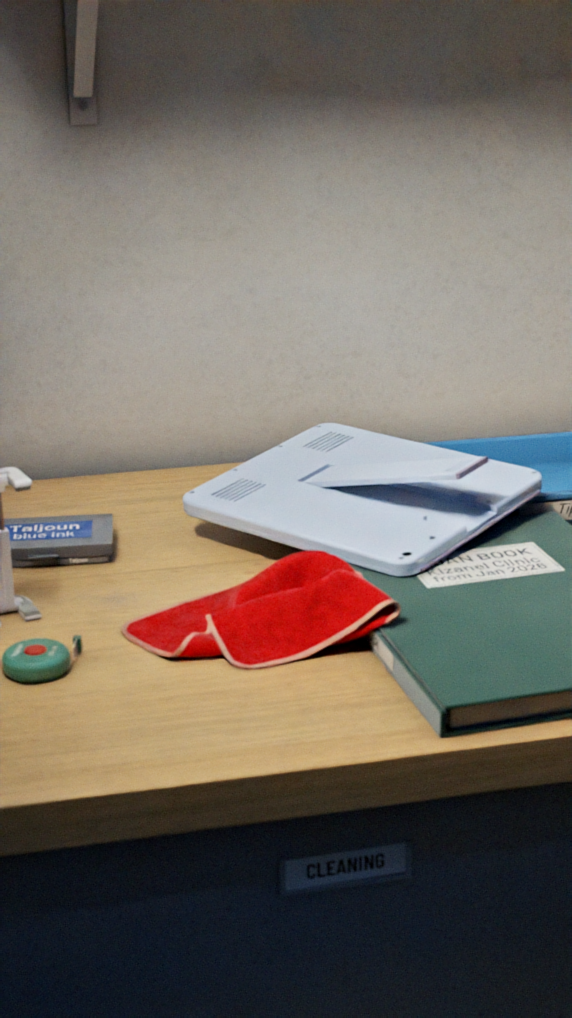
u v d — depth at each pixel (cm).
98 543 127.1
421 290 151.2
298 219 146.1
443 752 98.4
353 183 146.1
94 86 137.6
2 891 97.1
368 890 103.1
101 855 97.7
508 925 106.7
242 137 142.4
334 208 146.6
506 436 146.3
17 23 134.7
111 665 110.3
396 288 150.6
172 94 139.7
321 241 147.4
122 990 101.5
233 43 139.4
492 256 151.6
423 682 102.7
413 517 124.8
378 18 141.4
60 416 147.5
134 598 121.2
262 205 144.9
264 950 102.9
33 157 138.9
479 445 145.1
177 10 137.3
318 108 143.0
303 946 103.5
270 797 96.7
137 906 99.6
